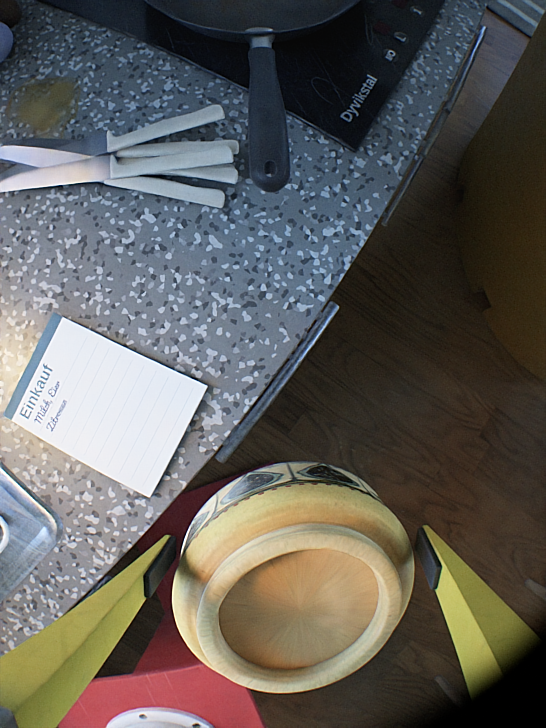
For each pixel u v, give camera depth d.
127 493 0.391
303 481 0.150
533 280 0.870
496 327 1.118
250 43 0.439
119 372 0.416
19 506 0.401
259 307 0.417
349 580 0.122
